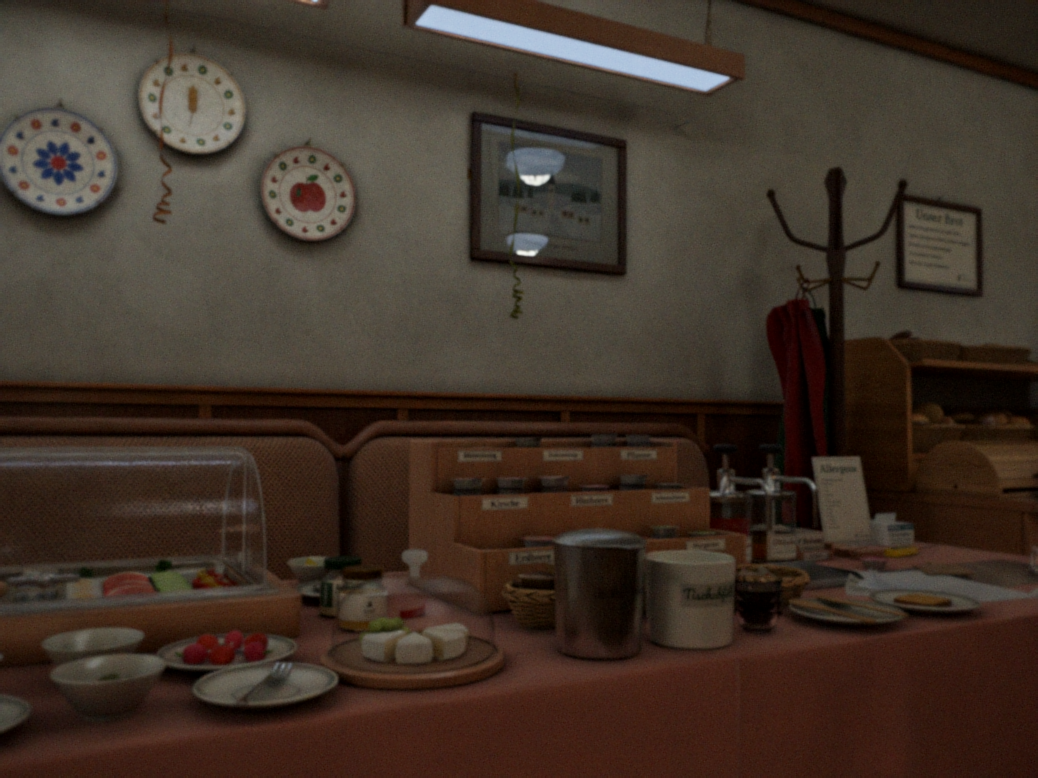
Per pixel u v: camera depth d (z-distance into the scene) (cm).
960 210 340.3
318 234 223.7
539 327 254.7
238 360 215.7
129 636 102.0
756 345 292.2
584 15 219.0
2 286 193.3
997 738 131.3
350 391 224.2
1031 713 134.8
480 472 155.1
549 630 123.2
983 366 288.7
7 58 195.3
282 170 220.8
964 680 128.2
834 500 216.4
